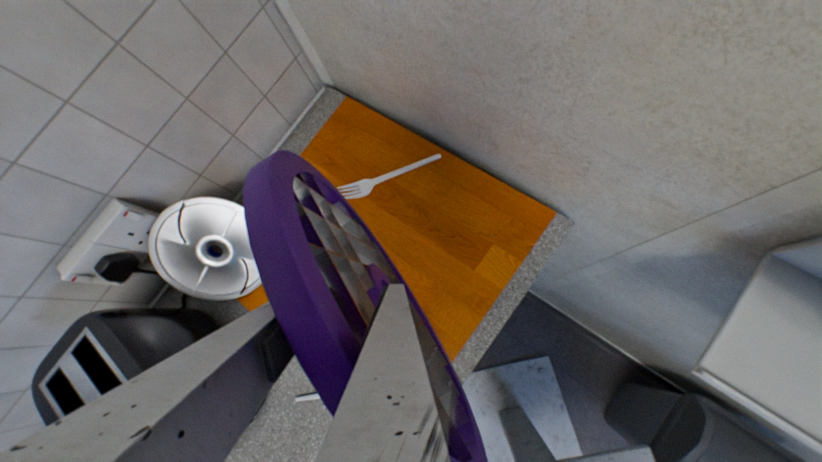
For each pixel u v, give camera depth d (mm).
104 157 435
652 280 555
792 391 294
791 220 290
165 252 530
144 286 603
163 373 57
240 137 587
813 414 288
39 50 335
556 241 510
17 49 323
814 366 295
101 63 379
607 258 589
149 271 542
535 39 297
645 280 572
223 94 517
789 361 300
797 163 246
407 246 558
